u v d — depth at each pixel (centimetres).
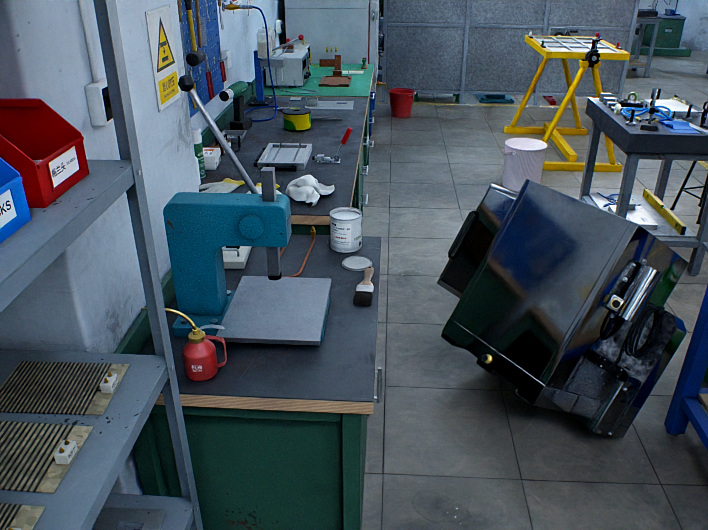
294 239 217.5
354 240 207.4
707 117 345.5
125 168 105.2
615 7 658.3
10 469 100.6
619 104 347.1
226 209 152.5
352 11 467.9
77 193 95.0
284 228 154.0
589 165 396.7
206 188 243.4
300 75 401.7
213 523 175.3
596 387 229.8
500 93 707.3
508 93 706.7
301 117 312.4
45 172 89.6
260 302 170.8
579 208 225.1
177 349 159.8
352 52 482.1
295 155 277.2
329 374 150.9
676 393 235.5
